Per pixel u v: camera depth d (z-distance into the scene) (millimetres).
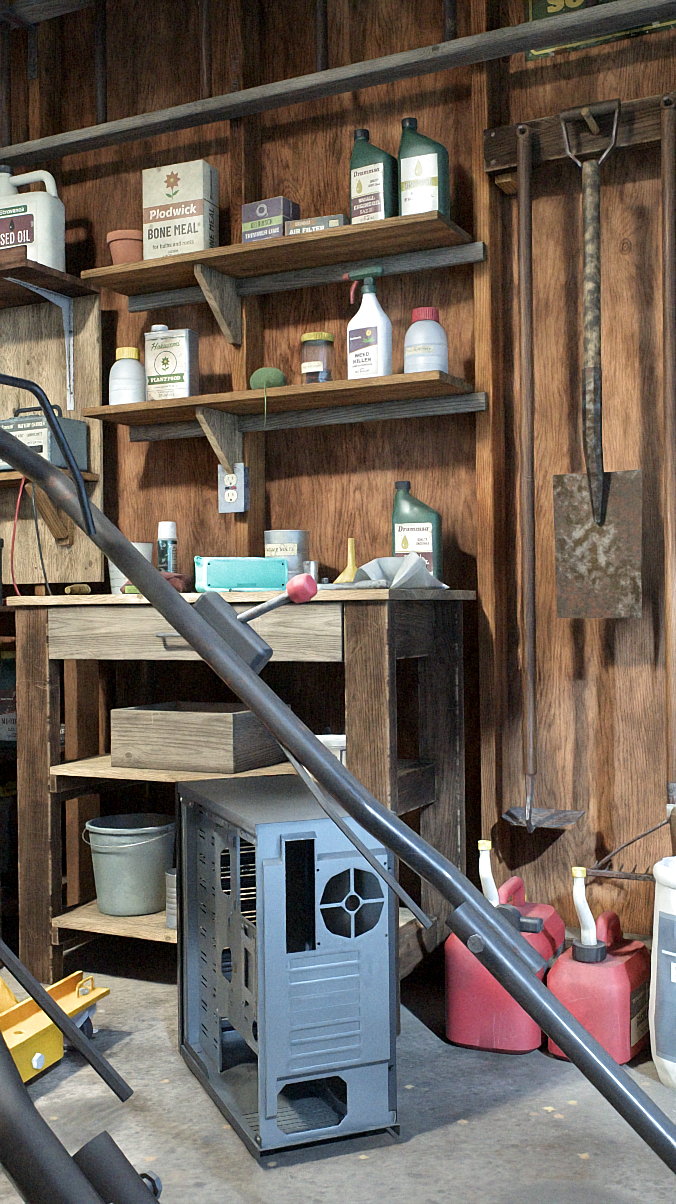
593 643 2542
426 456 2712
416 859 847
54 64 3153
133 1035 2216
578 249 2554
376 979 1741
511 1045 2083
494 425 2564
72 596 2474
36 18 3053
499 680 2571
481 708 2562
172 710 2688
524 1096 1919
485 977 2099
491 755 2552
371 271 2549
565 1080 1981
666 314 2293
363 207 2540
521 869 2614
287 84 2667
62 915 2546
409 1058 2086
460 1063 2060
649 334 2488
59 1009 493
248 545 2824
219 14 2957
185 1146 1755
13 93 3252
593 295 2344
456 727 2482
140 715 2471
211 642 911
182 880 2077
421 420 2718
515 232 2617
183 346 2750
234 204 2836
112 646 2443
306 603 2242
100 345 3005
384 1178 1649
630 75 2504
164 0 3030
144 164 3059
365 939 1735
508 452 2625
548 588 2586
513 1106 1881
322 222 2560
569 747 2566
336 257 2644
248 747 2425
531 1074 2008
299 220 2579
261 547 2878
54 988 2102
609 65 2524
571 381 2562
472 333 2662
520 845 2615
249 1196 1603
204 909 2049
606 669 2529
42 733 2529
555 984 2060
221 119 2816
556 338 2576
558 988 2055
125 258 2807
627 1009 2027
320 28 2654
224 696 2954
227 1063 1993
